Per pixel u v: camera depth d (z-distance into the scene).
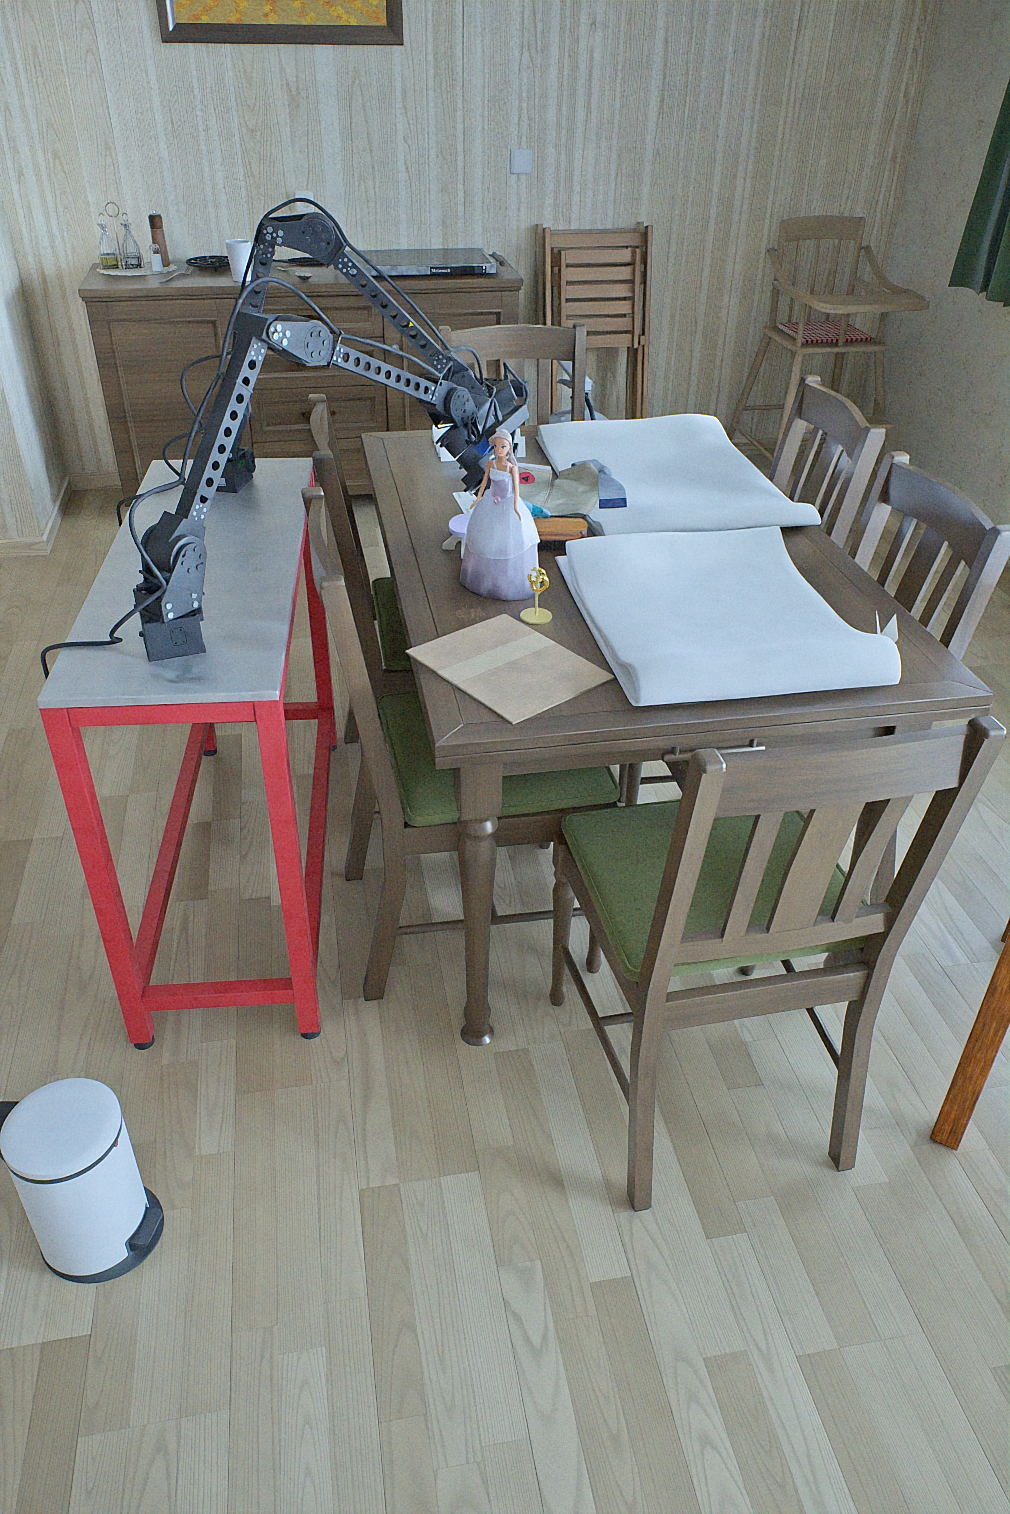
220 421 1.664
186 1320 1.668
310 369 3.899
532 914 2.150
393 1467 1.507
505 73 3.852
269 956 2.293
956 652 1.977
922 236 4.232
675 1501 1.478
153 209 3.804
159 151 3.798
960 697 1.732
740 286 4.422
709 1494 1.486
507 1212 1.820
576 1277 1.730
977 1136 1.955
